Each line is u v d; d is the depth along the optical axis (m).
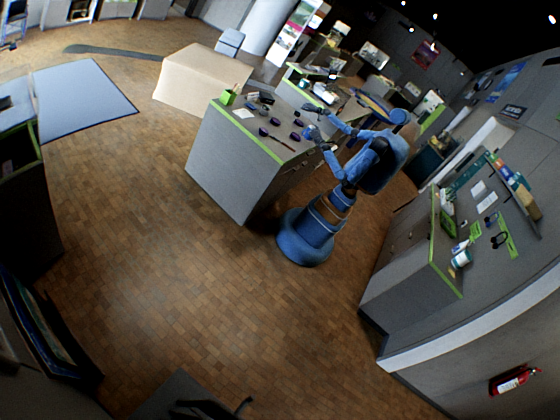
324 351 1.842
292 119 2.232
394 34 10.873
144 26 4.029
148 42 3.585
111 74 2.538
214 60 2.914
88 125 1.913
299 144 1.989
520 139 2.234
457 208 2.888
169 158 2.248
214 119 1.836
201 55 2.829
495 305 1.261
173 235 1.816
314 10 4.773
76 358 0.848
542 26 1.799
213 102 1.773
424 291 1.812
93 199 1.589
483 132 4.023
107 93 2.296
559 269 0.912
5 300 0.451
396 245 2.605
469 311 1.469
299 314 1.957
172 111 2.694
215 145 1.940
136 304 1.371
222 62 2.992
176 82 2.544
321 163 3.559
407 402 1.833
